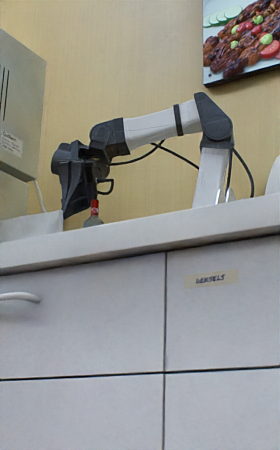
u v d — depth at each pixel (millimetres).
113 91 1958
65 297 1015
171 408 876
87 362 963
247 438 814
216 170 1516
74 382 965
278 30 1697
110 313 966
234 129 1711
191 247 938
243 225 867
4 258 1067
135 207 1802
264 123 1671
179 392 876
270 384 818
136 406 903
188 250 928
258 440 806
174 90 1844
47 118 2066
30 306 1045
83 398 949
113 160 1886
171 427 868
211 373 861
